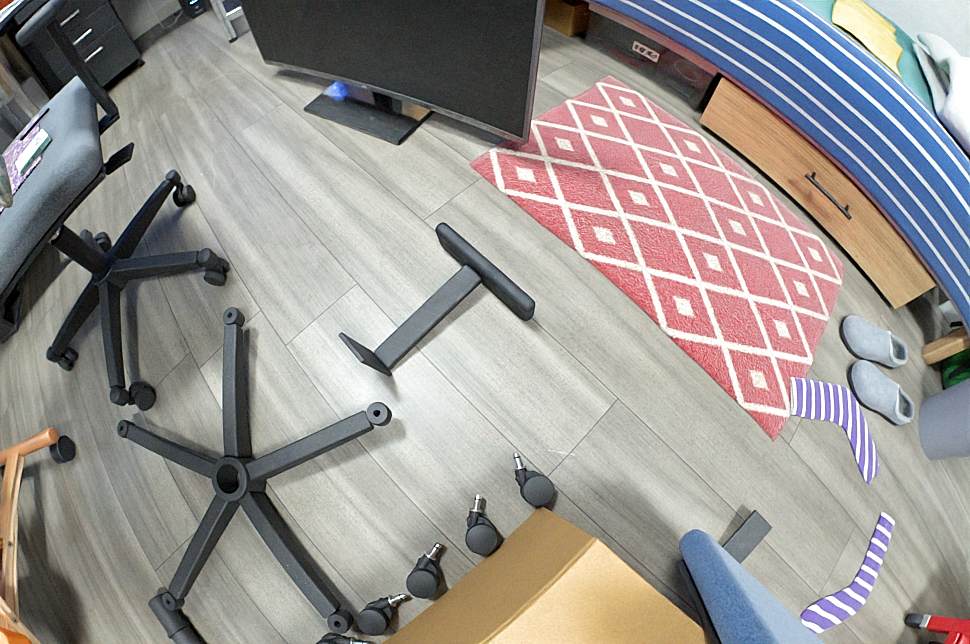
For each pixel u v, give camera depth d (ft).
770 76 2.155
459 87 2.464
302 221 2.665
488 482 2.013
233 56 3.774
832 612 1.476
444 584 1.792
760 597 0.853
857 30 1.594
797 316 2.352
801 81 1.964
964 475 1.679
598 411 2.155
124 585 1.592
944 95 1.325
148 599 1.584
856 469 1.900
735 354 2.251
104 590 1.540
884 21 1.783
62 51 0.923
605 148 2.909
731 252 2.549
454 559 1.849
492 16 1.830
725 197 2.753
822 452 1.978
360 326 2.355
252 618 1.640
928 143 1.354
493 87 2.319
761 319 2.345
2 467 1.584
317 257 2.545
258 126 3.126
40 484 1.775
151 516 1.827
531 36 1.837
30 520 1.623
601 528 1.901
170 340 2.311
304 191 2.776
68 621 1.333
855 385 2.077
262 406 2.155
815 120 2.081
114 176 3.040
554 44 3.578
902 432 1.959
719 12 2.079
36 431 1.951
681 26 2.423
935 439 1.723
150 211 2.366
